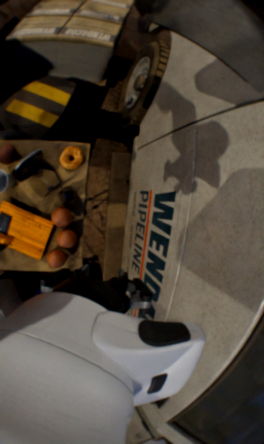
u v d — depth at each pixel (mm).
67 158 531
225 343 287
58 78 793
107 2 402
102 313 81
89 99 1169
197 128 407
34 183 527
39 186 536
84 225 1422
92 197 1395
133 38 1066
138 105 827
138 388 61
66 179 567
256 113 222
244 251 287
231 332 280
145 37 1097
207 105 358
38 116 834
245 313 260
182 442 259
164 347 65
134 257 833
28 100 770
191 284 438
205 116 375
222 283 335
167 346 66
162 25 64
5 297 976
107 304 111
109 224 1082
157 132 636
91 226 1447
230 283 313
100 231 1486
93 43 579
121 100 1167
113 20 516
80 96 1054
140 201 783
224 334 297
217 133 340
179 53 411
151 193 680
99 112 1235
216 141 348
